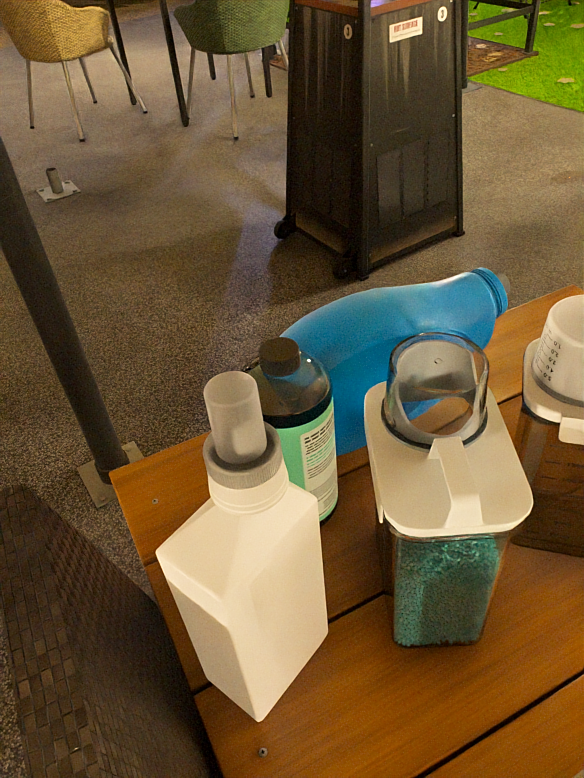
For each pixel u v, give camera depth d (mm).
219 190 2994
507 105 3518
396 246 2334
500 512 408
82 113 4025
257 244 2576
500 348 819
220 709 512
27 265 1226
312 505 409
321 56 2042
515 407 738
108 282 2449
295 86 2220
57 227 2841
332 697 512
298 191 2449
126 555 1506
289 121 2322
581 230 2450
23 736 335
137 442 1785
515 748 473
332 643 545
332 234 2368
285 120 3628
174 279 2426
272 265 2444
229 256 2522
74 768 321
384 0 1870
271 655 451
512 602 560
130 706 405
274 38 3330
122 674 424
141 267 2514
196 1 3074
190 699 549
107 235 2743
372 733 489
